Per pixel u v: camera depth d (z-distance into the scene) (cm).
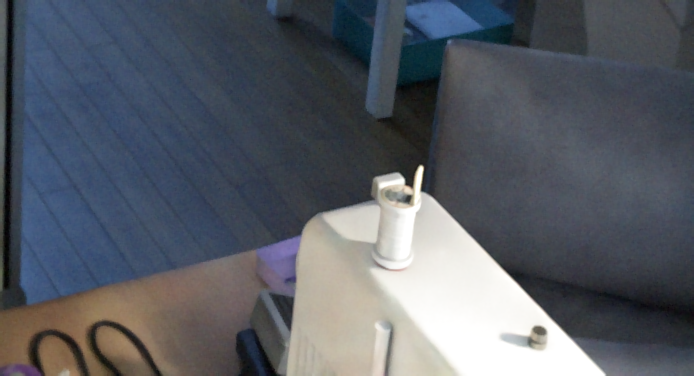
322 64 383.9
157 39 381.7
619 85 222.5
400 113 369.5
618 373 166.6
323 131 357.2
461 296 112.6
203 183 331.5
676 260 221.3
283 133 353.7
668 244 220.7
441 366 106.3
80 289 294.8
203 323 157.7
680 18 331.8
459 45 223.1
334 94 372.3
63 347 151.3
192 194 327.4
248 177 336.2
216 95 363.4
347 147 352.9
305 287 121.1
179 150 341.0
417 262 115.3
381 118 366.2
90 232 310.6
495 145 223.2
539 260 226.7
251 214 324.6
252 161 341.8
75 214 314.9
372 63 362.9
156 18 390.8
